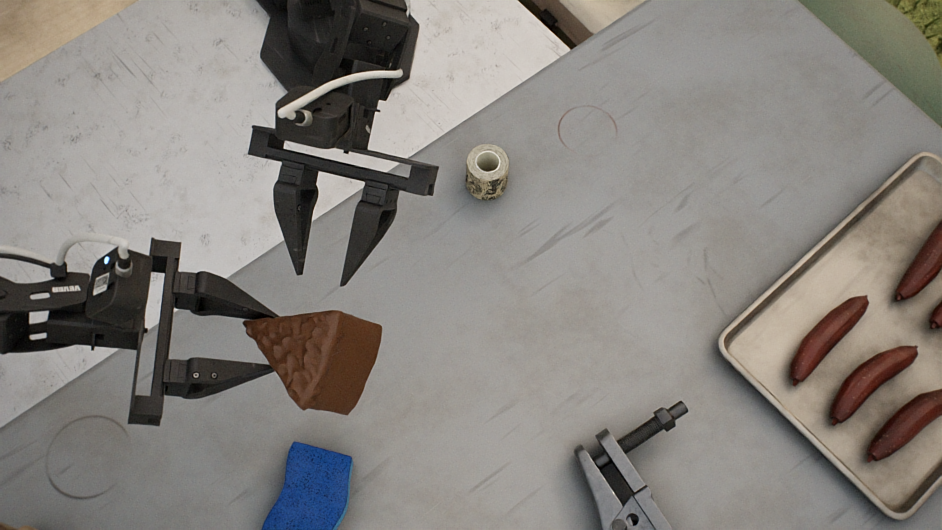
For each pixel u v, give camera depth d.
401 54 0.794
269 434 1.047
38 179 1.245
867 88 1.258
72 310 0.773
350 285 1.120
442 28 1.364
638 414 1.071
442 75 1.332
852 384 1.062
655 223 1.167
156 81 1.311
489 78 1.333
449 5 1.381
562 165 1.195
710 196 1.185
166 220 1.228
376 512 1.018
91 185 1.244
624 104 1.234
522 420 1.063
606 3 1.727
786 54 1.275
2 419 1.119
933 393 1.064
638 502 0.979
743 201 1.184
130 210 1.232
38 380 1.139
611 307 1.121
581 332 1.107
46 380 1.139
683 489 1.039
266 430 1.048
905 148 1.223
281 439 1.045
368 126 0.793
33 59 2.103
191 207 1.237
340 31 0.770
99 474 1.023
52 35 2.130
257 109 1.299
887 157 1.217
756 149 1.214
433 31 1.361
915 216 1.182
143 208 1.234
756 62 1.268
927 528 1.032
